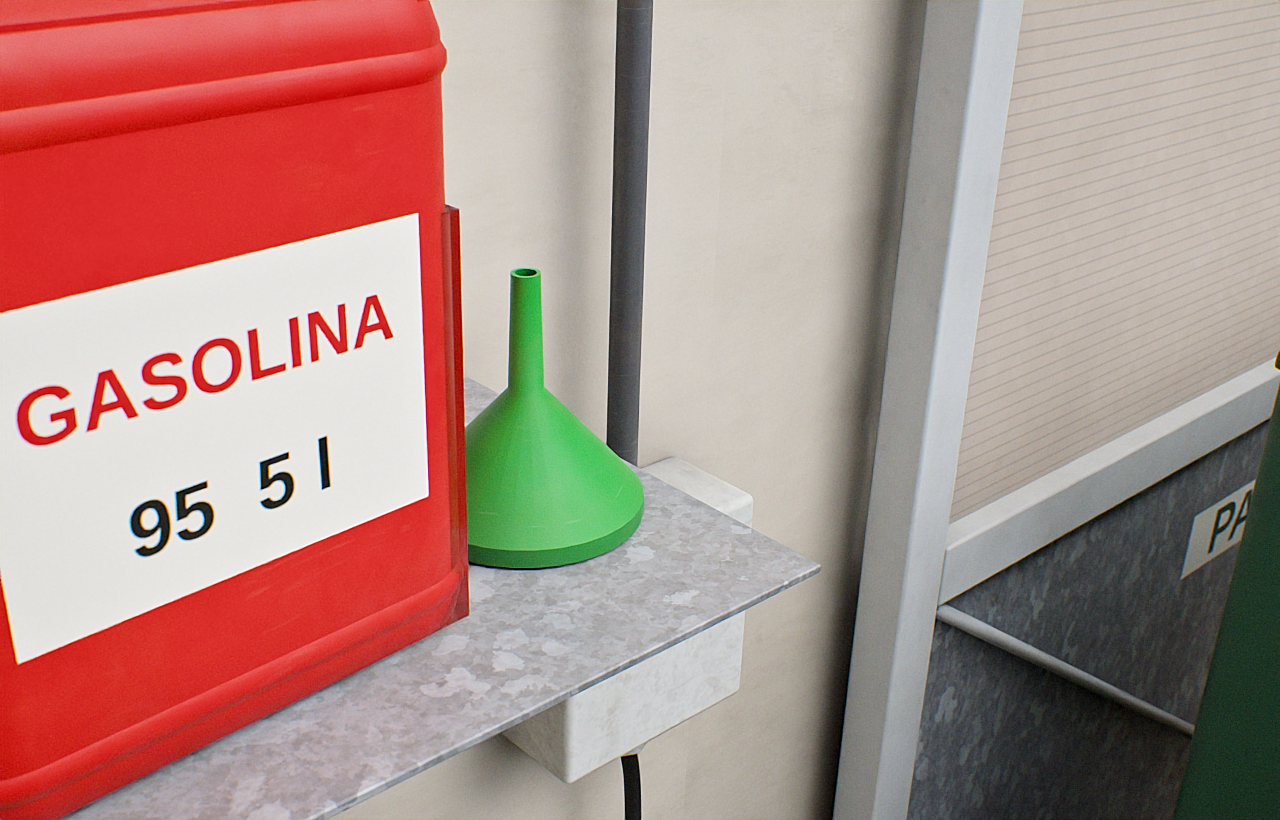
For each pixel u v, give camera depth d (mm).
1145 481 1199
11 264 352
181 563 418
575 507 566
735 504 807
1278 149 1200
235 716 454
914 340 918
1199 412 1233
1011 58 853
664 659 810
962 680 1131
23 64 340
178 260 385
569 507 565
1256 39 1104
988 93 849
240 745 458
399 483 471
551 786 893
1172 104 1048
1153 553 1308
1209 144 1111
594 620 530
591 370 789
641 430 835
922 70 857
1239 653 894
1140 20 977
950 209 869
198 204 384
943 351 914
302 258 414
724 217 821
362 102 412
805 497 974
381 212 430
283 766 450
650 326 810
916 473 948
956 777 1186
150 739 429
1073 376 1089
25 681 393
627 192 712
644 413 832
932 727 1124
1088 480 1123
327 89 400
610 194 754
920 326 911
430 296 456
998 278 967
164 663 425
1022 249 975
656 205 780
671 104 761
